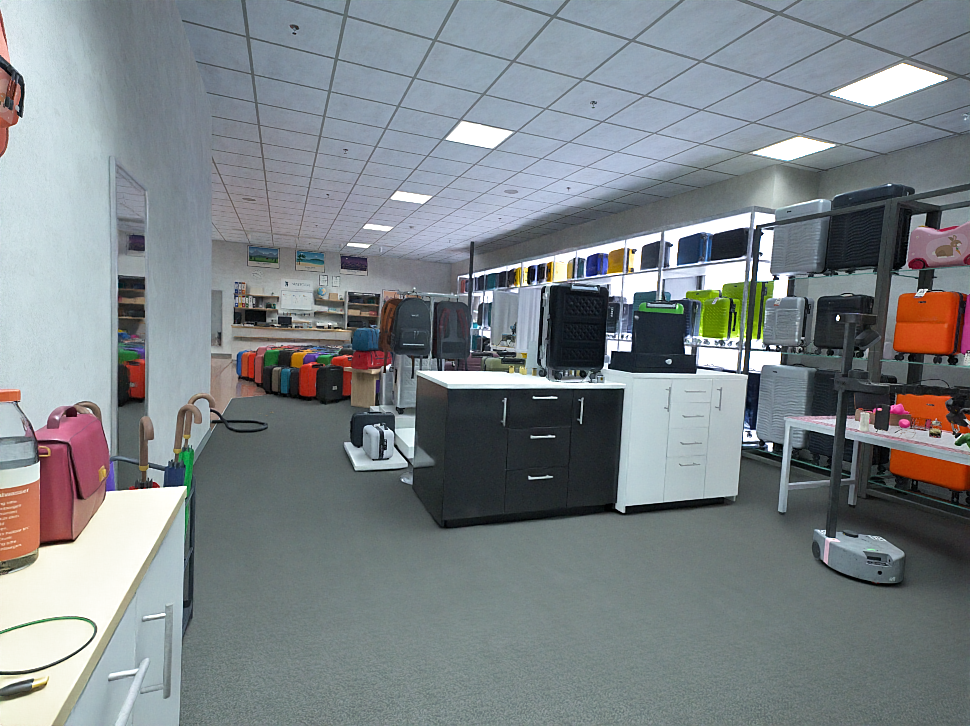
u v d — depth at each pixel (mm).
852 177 5688
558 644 2039
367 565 2605
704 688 1841
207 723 1584
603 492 3445
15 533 829
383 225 10567
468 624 2141
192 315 4033
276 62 4011
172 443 3391
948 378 4857
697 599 2444
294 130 5437
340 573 2513
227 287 14300
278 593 2313
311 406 7091
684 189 6901
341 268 15372
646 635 2133
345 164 6523
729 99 4253
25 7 1427
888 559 2711
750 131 4889
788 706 1782
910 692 1901
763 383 5180
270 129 5451
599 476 3422
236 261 14329
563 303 3413
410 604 2269
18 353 1394
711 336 5692
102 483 1099
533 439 3212
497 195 7656
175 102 3324
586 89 4176
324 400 7281
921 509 3809
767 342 5071
